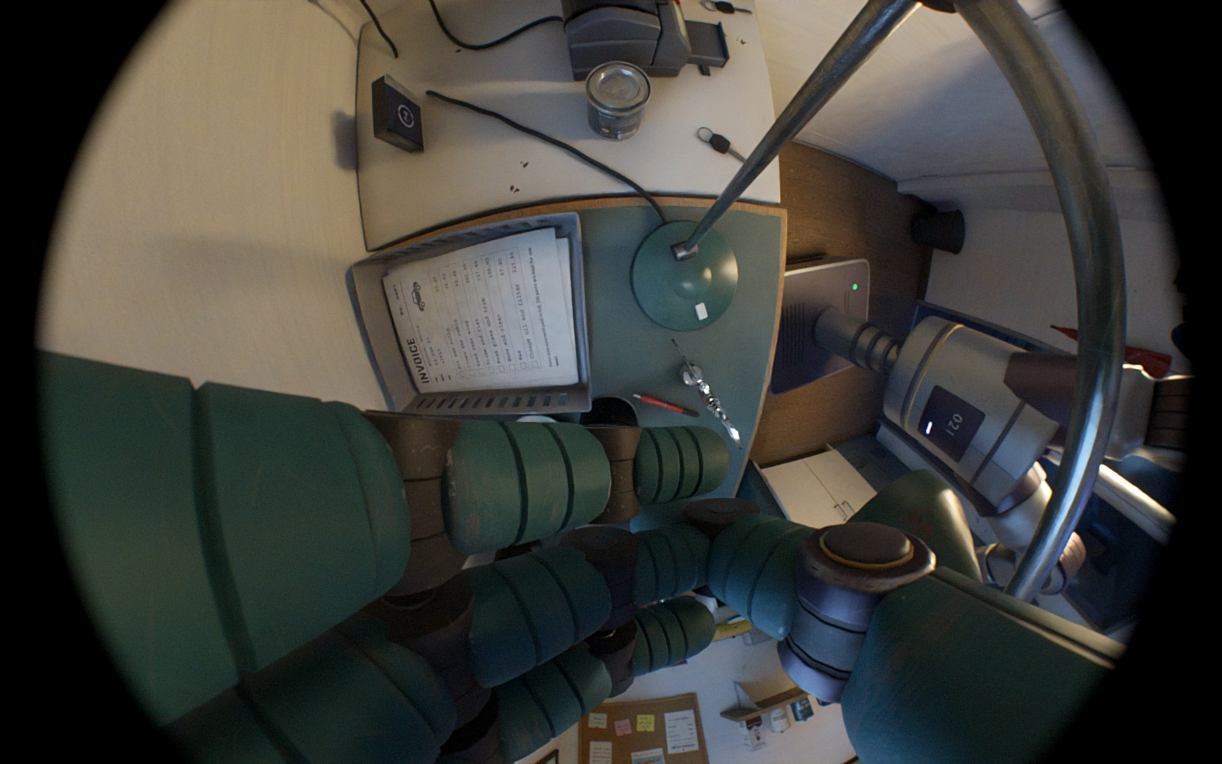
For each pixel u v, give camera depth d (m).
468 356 0.358
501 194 0.275
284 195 0.120
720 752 0.382
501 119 0.221
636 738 0.502
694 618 0.067
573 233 0.304
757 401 0.438
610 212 0.297
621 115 0.189
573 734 0.524
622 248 0.319
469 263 0.299
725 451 0.076
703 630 0.063
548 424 0.059
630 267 0.331
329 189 0.183
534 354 0.362
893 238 0.896
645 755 0.421
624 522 0.300
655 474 0.066
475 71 0.182
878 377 1.334
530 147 0.249
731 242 0.317
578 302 0.345
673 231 0.295
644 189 0.284
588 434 0.062
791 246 0.965
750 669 0.731
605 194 0.292
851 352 0.662
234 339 0.095
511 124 0.226
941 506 0.057
